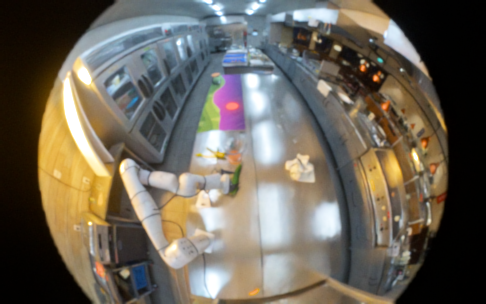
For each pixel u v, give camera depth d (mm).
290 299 329
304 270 457
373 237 613
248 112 1015
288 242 556
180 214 1331
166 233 1192
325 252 496
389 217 480
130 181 323
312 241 545
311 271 445
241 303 352
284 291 394
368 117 1181
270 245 554
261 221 620
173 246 278
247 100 1126
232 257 522
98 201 559
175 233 1208
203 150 831
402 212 426
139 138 1012
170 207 1363
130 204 1137
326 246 515
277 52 3139
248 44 5008
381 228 559
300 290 393
